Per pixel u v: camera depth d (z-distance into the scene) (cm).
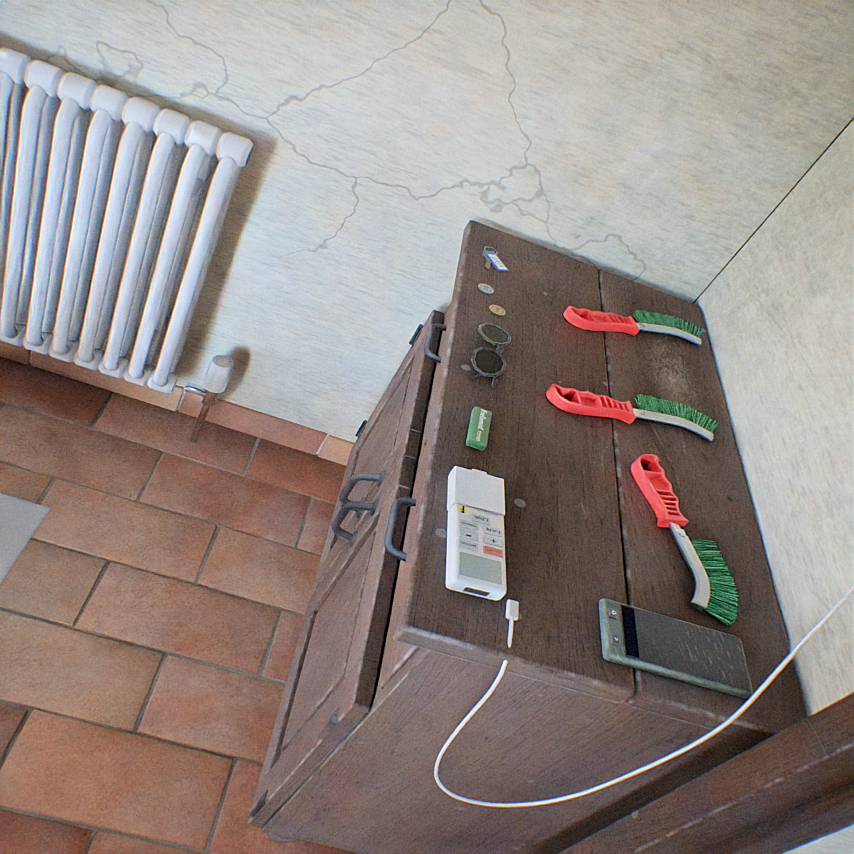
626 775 90.2
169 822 123.5
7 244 150.1
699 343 133.9
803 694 87.9
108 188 140.7
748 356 125.9
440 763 96.8
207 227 135.1
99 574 148.4
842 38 118.1
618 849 91.3
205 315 164.1
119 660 138.2
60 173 131.1
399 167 138.1
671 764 91.3
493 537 84.9
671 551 96.2
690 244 142.9
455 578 79.3
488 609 80.4
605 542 93.3
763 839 79.6
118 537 154.9
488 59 124.7
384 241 148.3
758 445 113.9
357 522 133.2
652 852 88.2
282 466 182.4
